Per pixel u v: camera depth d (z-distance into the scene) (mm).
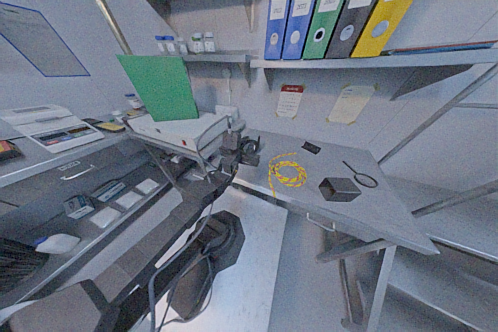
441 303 526
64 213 1005
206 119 785
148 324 706
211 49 681
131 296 191
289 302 760
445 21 470
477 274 892
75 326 115
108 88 1083
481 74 508
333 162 684
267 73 659
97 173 1167
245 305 339
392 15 347
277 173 584
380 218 444
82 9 894
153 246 173
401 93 589
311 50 441
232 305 339
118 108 1171
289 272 861
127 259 159
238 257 415
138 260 158
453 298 538
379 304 566
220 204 569
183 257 261
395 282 563
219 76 920
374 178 592
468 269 909
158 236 184
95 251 966
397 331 585
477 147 629
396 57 396
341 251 665
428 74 497
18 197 570
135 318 173
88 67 967
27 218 925
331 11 377
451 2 449
